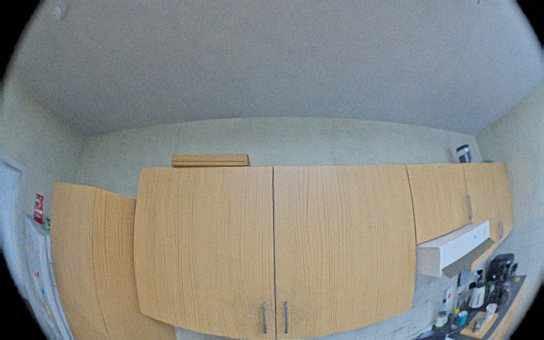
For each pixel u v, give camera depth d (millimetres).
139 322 406
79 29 234
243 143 1055
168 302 469
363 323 454
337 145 1062
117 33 380
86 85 551
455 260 396
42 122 461
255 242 574
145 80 690
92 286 261
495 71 373
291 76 789
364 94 886
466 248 406
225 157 660
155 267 517
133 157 1014
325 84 835
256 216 605
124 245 500
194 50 595
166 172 652
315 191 639
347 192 638
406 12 374
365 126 1118
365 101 944
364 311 475
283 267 546
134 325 366
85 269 277
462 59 456
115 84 644
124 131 1090
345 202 625
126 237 524
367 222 599
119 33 386
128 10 311
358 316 469
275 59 688
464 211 595
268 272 539
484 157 1034
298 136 1077
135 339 319
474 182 652
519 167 506
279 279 531
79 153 996
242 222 597
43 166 515
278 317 478
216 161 657
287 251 566
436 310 638
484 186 642
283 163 1016
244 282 524
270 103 989
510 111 562
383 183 651
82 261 285
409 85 758
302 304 497
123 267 457
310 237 583
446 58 502
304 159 1026
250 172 659
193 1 382
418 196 631
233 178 650
